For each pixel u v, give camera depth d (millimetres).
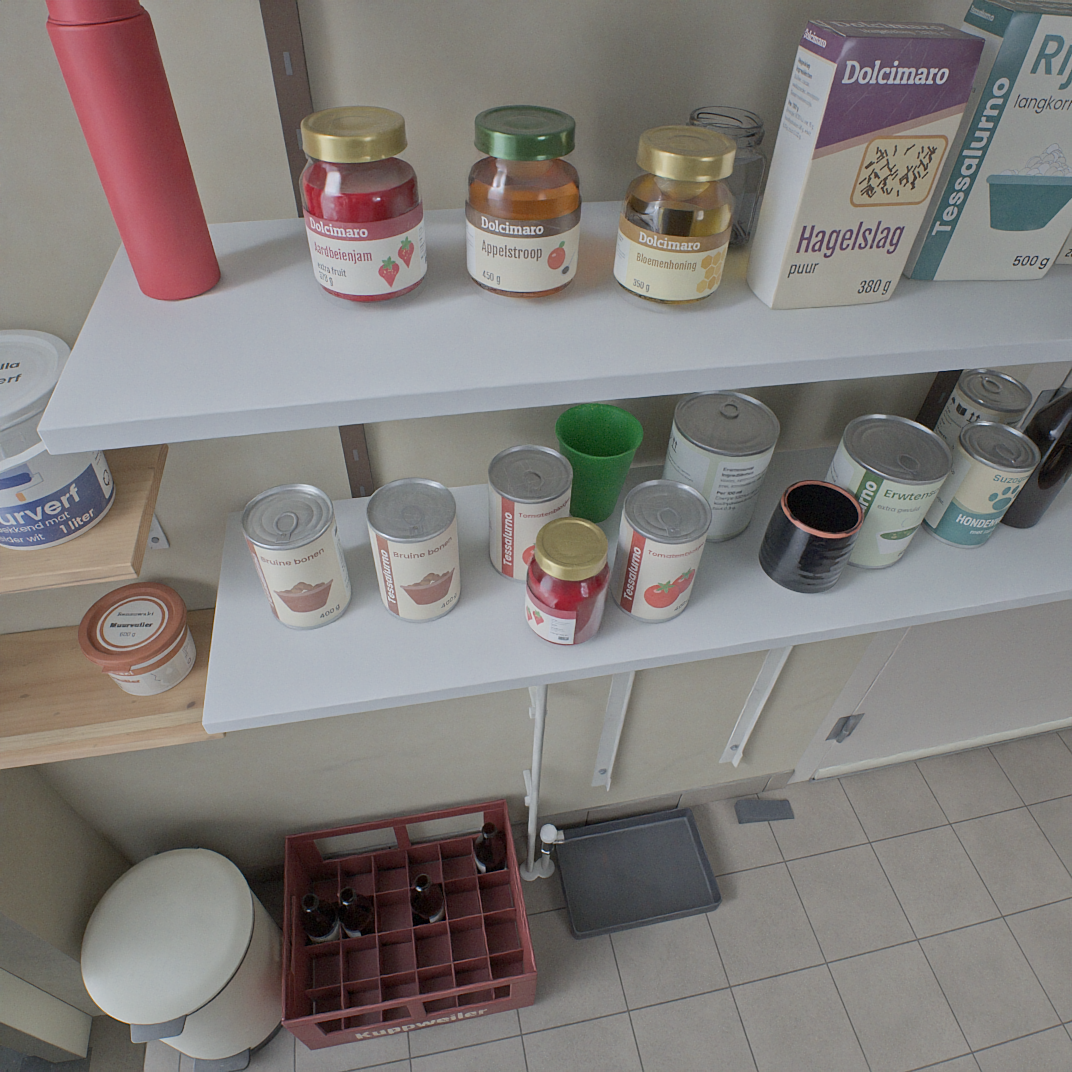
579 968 1372
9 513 547
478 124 414
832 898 1471
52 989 1146
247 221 559
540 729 1070
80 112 392
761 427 700
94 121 392
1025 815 1601
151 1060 1240
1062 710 1681
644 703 1244
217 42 484
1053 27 408
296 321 456
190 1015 1017
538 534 604
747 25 539
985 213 489
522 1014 1315
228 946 1047
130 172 411
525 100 549
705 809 1599
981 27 426
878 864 1521
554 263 454
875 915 1449
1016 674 1476
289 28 478
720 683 1246
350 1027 1273
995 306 501
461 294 486
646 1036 1295
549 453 676
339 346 437
